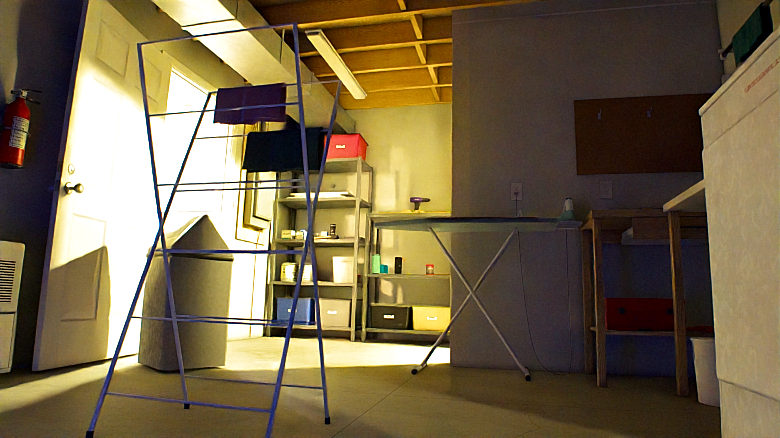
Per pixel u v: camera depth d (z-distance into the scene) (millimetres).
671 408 1930
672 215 2320
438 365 3119
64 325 2446
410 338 4944
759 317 877
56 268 2388
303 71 4109
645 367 2829
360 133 5438
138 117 3085
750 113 904
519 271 3091
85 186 2606
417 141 5264
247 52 3515
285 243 5049
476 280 3146
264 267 4899
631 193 3004
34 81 2481
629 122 3064
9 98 2347
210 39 3338
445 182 5117
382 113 5414
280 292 5233
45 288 2327
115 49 2824
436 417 1737
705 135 1209
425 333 4452
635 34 3152
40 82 2515
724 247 1030
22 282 2410
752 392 967
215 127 5787
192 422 1554
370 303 5101
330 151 5019
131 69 2990
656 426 1643
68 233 2472
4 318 1997
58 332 2403
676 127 2991
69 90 2491
